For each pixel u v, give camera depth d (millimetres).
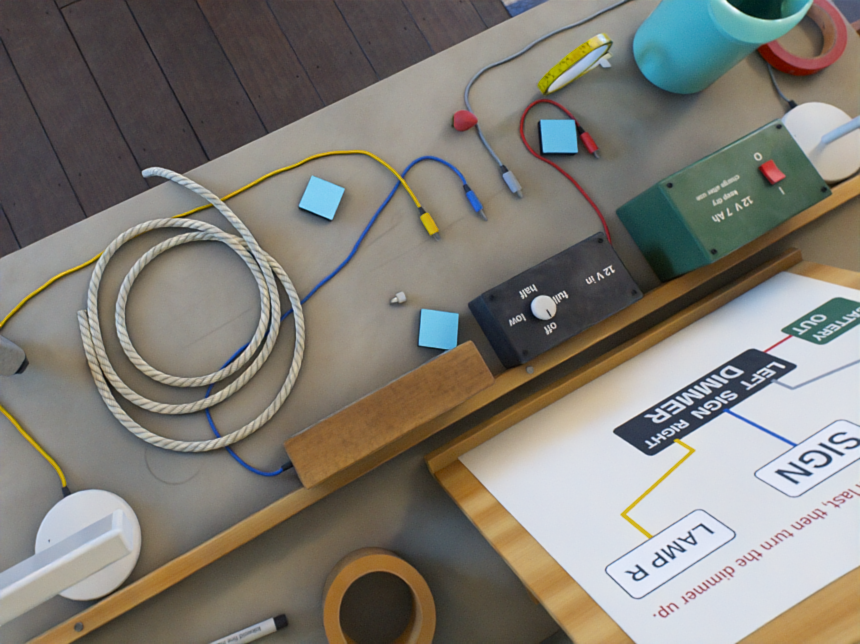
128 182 1607
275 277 796
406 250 812
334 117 848
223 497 737
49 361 761
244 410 759
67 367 760
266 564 723
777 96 886
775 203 738
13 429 742
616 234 830
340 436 651
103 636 699
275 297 779
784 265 806
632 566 541
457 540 739
